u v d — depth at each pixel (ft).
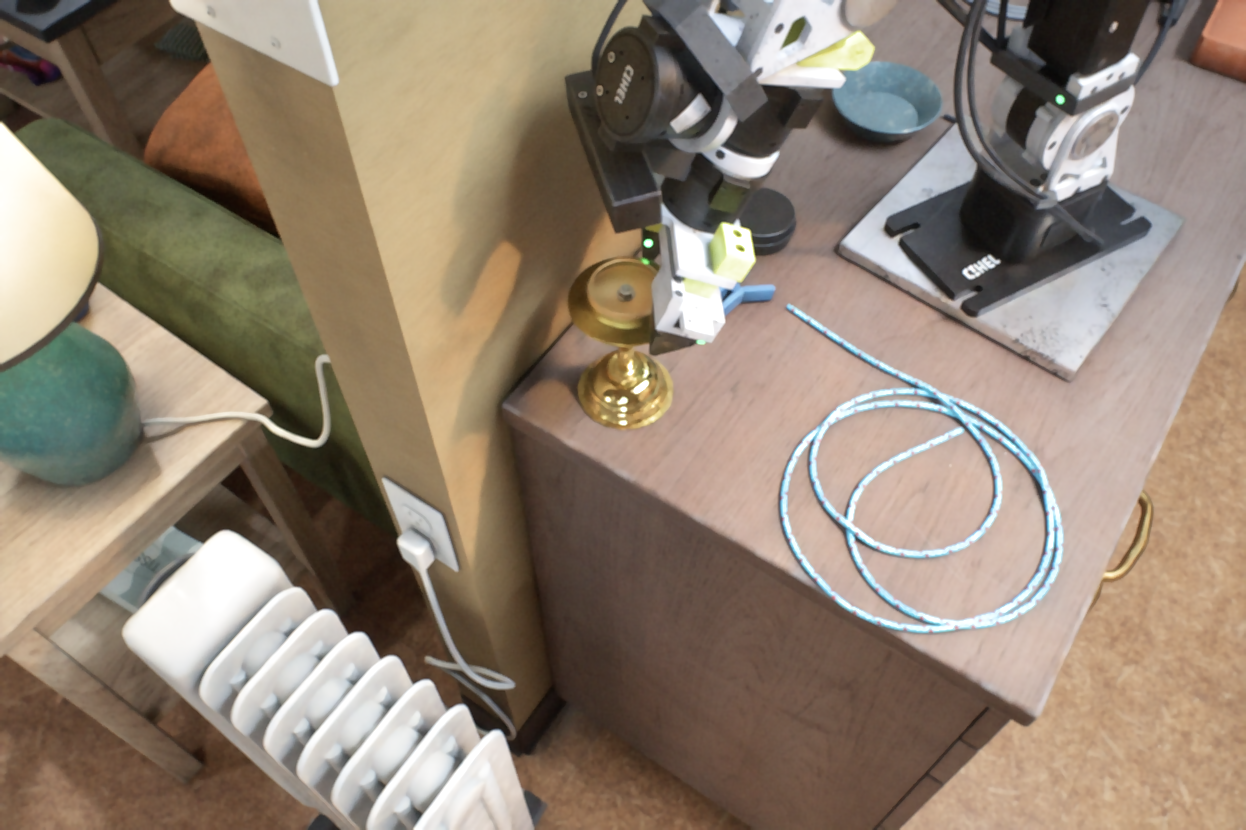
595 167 2.003
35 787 4.788
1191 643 5.170
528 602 3.835
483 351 2.561
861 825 3.568
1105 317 2.836
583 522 3.077
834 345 2.847
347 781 2.926
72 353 3.247
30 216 2.721
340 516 5.598
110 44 6.144
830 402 2.738
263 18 1.608
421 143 1.941
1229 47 3.427
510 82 2.095
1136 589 5.339
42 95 6.948
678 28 1.766
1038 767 4.825
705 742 3.945
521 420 2.732
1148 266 2.943
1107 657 5.130
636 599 3.278
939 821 4.690
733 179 2.071
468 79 1.970
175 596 3.188
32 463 3.311
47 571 3.400
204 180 4.620
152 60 7.159
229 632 3.178
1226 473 5.736
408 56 1.791
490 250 2.352
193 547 4.577
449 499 2.819
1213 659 5.122
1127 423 2.697
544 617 4.011
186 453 3.661
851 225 3.109
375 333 2.292
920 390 2.739
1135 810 4.714
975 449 2.652
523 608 3.818
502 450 2.954
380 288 2.109
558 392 2.759
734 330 2.879
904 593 2.424
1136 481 2.596
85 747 4.892
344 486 4.646
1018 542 2.500
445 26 1.837
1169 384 2.768
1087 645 5.166
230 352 4.170
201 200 4.248
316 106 1.741
